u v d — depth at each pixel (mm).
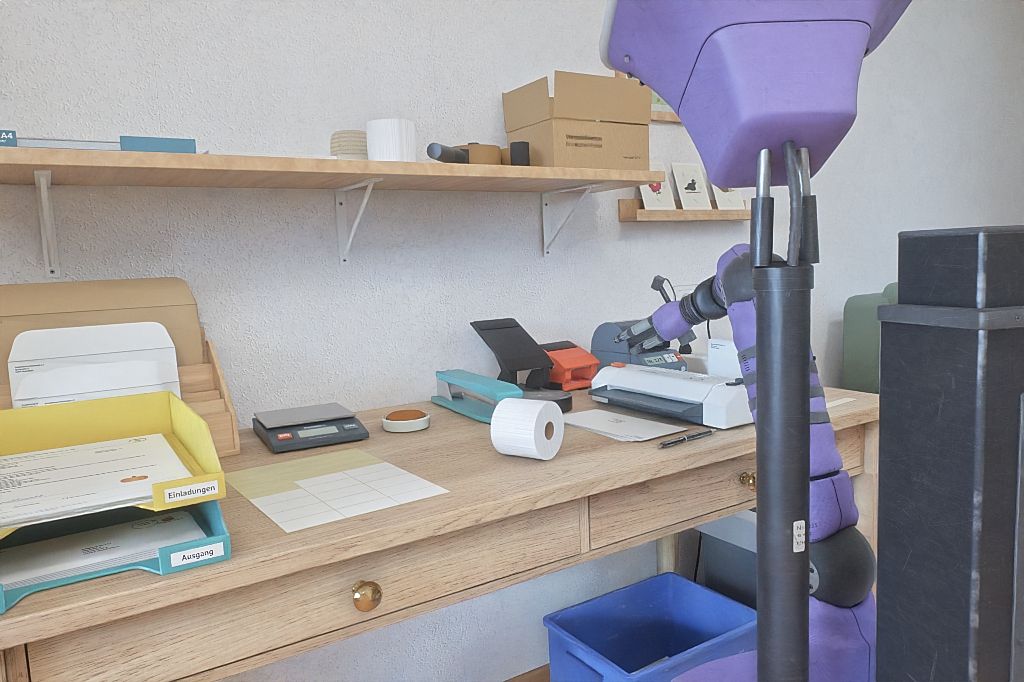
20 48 1140
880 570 727
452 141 1551
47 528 840
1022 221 2927
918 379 665
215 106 1297
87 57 1189
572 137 1457
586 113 1464
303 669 1458
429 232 1537
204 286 1309
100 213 1214
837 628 879
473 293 1605
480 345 1624
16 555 747
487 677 1698
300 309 1404
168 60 1252
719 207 1937
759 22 673
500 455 1086
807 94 671
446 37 1526
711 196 1977
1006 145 2815
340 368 1455
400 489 940
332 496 923
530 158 1510
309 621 810
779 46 674
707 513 1151
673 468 1044
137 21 1223
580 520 1011
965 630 636
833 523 888
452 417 1363
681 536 2010
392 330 1508
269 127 1349
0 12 1124
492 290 1630
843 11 675
